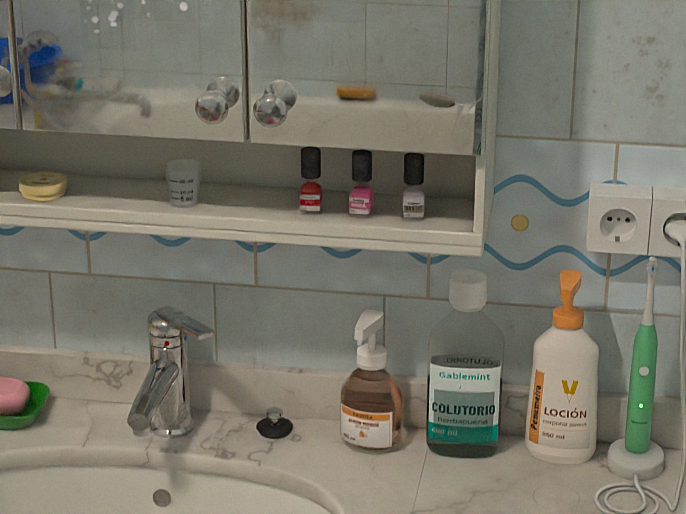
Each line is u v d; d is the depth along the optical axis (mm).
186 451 1806
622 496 1720
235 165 1770
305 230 1638
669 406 1792
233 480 1805
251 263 1825
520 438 1834
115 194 1746
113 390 1904
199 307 1859
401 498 1716
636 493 1726
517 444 1822
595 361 1734
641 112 1680
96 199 1732
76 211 1672
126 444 1820
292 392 1864
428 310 1812
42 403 1860
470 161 1723
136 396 1732
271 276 1828
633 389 1733
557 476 1758
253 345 1867
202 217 1651
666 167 1699
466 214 1694
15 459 1810
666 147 1690
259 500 1801
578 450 1769
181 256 1837
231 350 1875
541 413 1762
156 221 1662
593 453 1782
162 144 1775
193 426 1850
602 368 1805
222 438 1833
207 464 1800
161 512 1839
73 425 1860
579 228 1743
